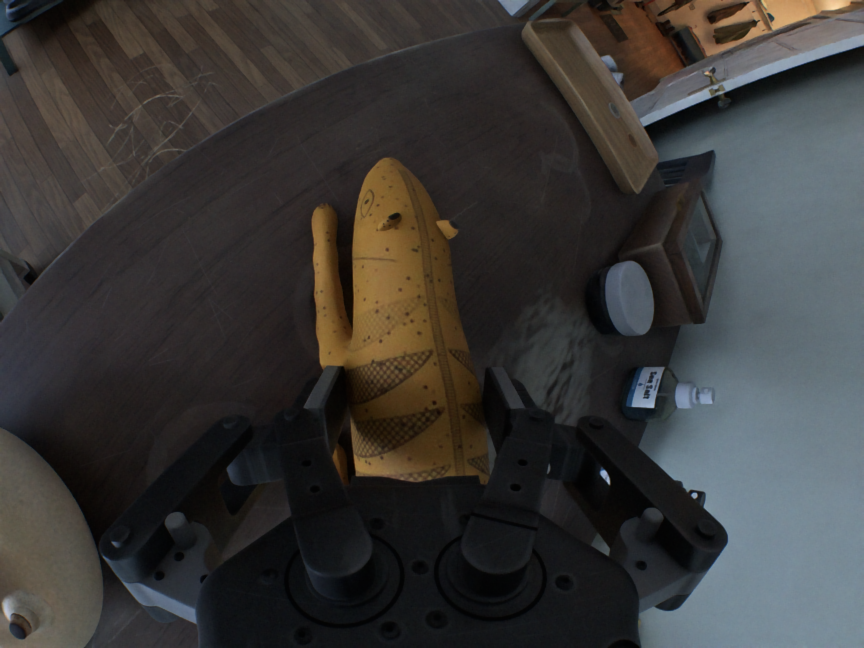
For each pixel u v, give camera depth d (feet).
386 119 0.700
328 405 0.374
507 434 0.383
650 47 10.808
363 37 3.629
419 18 4.151
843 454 0.650
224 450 0.261
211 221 0.503
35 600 0.168
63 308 0.353
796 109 2.164
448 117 0.797
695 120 3.928
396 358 0.423
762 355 1.122
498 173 0.876
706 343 1.391
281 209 0.574
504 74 0.933
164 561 0.169
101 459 0.377
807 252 1.226
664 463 1.141
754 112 2.792
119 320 0.413
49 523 0.226
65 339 0.355
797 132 1.916
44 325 0.332
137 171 2.285
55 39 1.414
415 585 0.173
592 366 1.044
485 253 0.831
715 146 2.840
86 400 0.372
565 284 0.993
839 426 0.710
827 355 0.883
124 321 0.418
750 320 1.279
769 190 1.753
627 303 0.945
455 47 0.830
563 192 1.029
